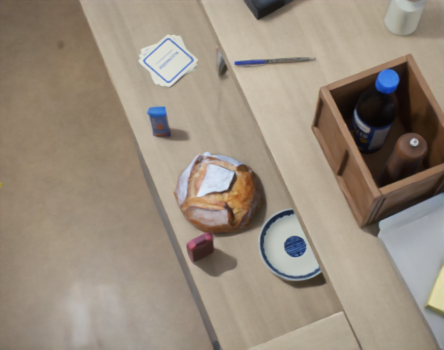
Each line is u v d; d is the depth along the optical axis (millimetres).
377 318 1446
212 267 1803
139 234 2708
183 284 2655
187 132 1904
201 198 1780
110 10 2007
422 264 1475
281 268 1789
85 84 2882
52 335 2603
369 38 1622
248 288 1788
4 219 2725
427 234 1493
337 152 1475
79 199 2747
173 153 1888
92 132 2824
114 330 2608
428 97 1395
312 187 1523
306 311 1772
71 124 2833
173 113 1920
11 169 2781
